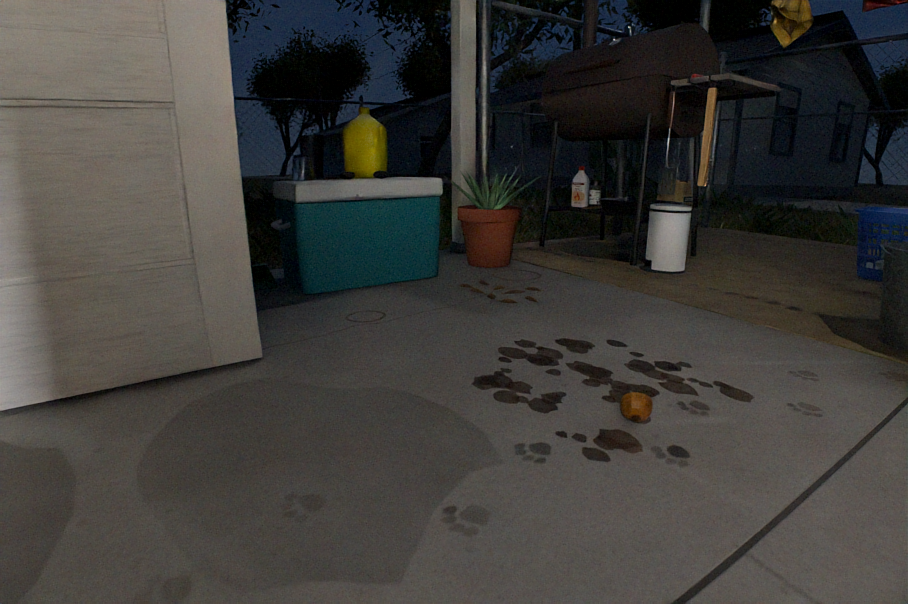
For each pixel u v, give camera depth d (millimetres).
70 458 683
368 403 878
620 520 574
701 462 685
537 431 782
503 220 1956
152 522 560
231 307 993
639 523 567
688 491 622
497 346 1158
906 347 1085
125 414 820
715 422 796
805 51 2785
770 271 2014
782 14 2563
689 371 1004
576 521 575
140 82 800
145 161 846
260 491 627
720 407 847
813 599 446
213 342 989
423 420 819
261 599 460
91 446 717
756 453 701
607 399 883
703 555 512
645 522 568
